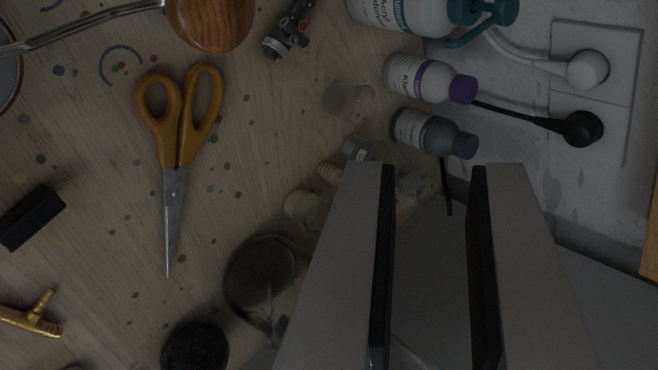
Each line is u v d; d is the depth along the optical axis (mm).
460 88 538
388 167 86
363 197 82
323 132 571
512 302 67
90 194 419
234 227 531
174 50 426
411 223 731
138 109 415
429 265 666
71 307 441
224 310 561
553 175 653
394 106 637
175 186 458
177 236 489
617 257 654
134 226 455
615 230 632
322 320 68
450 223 715
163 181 460
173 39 422
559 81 558
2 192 376
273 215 562
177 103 430
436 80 553
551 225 706
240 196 523
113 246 448
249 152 512
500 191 80
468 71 656
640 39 477
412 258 681
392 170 86
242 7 253
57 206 377
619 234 631
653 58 484
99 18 251
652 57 484
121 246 453
